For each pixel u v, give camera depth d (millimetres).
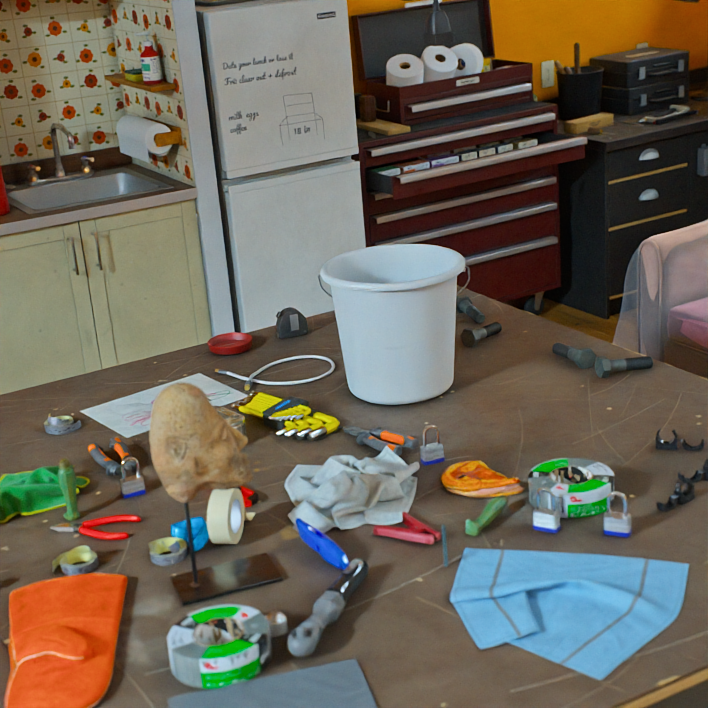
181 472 2001
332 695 1806
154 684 1872
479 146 5573
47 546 2290
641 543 2136
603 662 1834
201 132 4647
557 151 5370
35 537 2326
